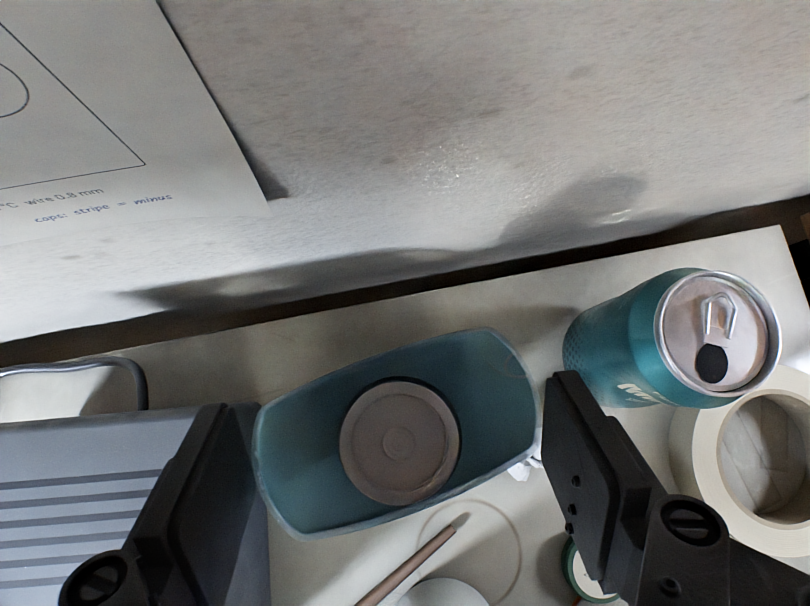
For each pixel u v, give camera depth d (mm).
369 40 114
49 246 188
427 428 95
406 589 277
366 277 342
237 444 117
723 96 177
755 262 323
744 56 152
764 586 74
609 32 128
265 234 223
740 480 295
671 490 292
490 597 278
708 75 160
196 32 101
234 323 407
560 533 286
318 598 275
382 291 400
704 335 199
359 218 227
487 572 280
